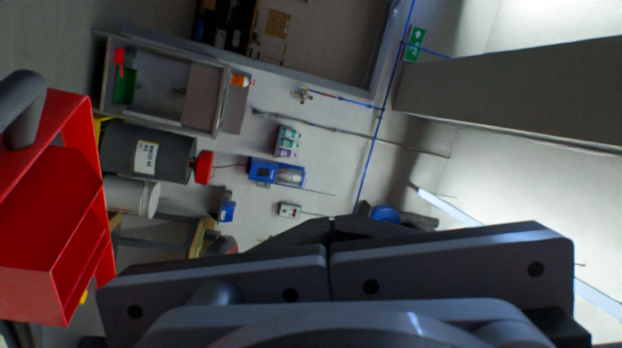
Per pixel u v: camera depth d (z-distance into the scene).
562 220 2.216
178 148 2.533
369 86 3.179
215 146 3.024
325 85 3.075
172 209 3.087
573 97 1.492
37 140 0.326
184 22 4.834
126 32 2.662
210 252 2.779
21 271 0.293
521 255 0.060
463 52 3.271
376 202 3.487
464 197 3.166
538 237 0.060
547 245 0.060
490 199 2.852
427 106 2.660
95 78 2.385
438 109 2.502
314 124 3.154
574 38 2.388
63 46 1.908
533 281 0.061
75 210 0.345
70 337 0.590
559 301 0.061
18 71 0.262
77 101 0.378
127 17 2.737
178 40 2.755
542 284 0.061
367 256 0.061
